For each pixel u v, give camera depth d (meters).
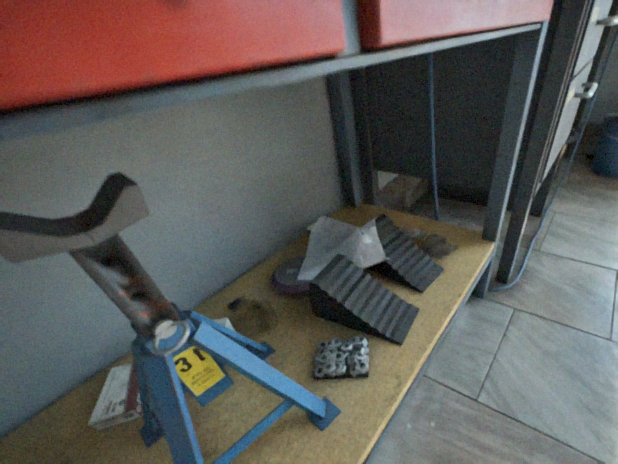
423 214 1.387
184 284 0.658
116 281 0.261
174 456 0.335
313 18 0.137
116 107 0.099
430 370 0.767
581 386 0.712
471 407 0.688
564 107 0.677
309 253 0.769
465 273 0.715
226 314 0.653
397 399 0.486
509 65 0.664
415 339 0.574
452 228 0.872
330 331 0.601
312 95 0.787
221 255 0.711
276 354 0.565
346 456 0.425
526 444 0.623
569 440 0.624
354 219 0.944
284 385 0.410
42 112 0.087
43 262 0.463
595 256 1.084
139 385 0.368
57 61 0.078
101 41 0.084
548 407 0.678
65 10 0.077
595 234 1.189
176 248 0.621
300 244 0.850
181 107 0.551
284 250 0.832
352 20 0.171
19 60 0.073
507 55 0.656
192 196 0.615
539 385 0.720
